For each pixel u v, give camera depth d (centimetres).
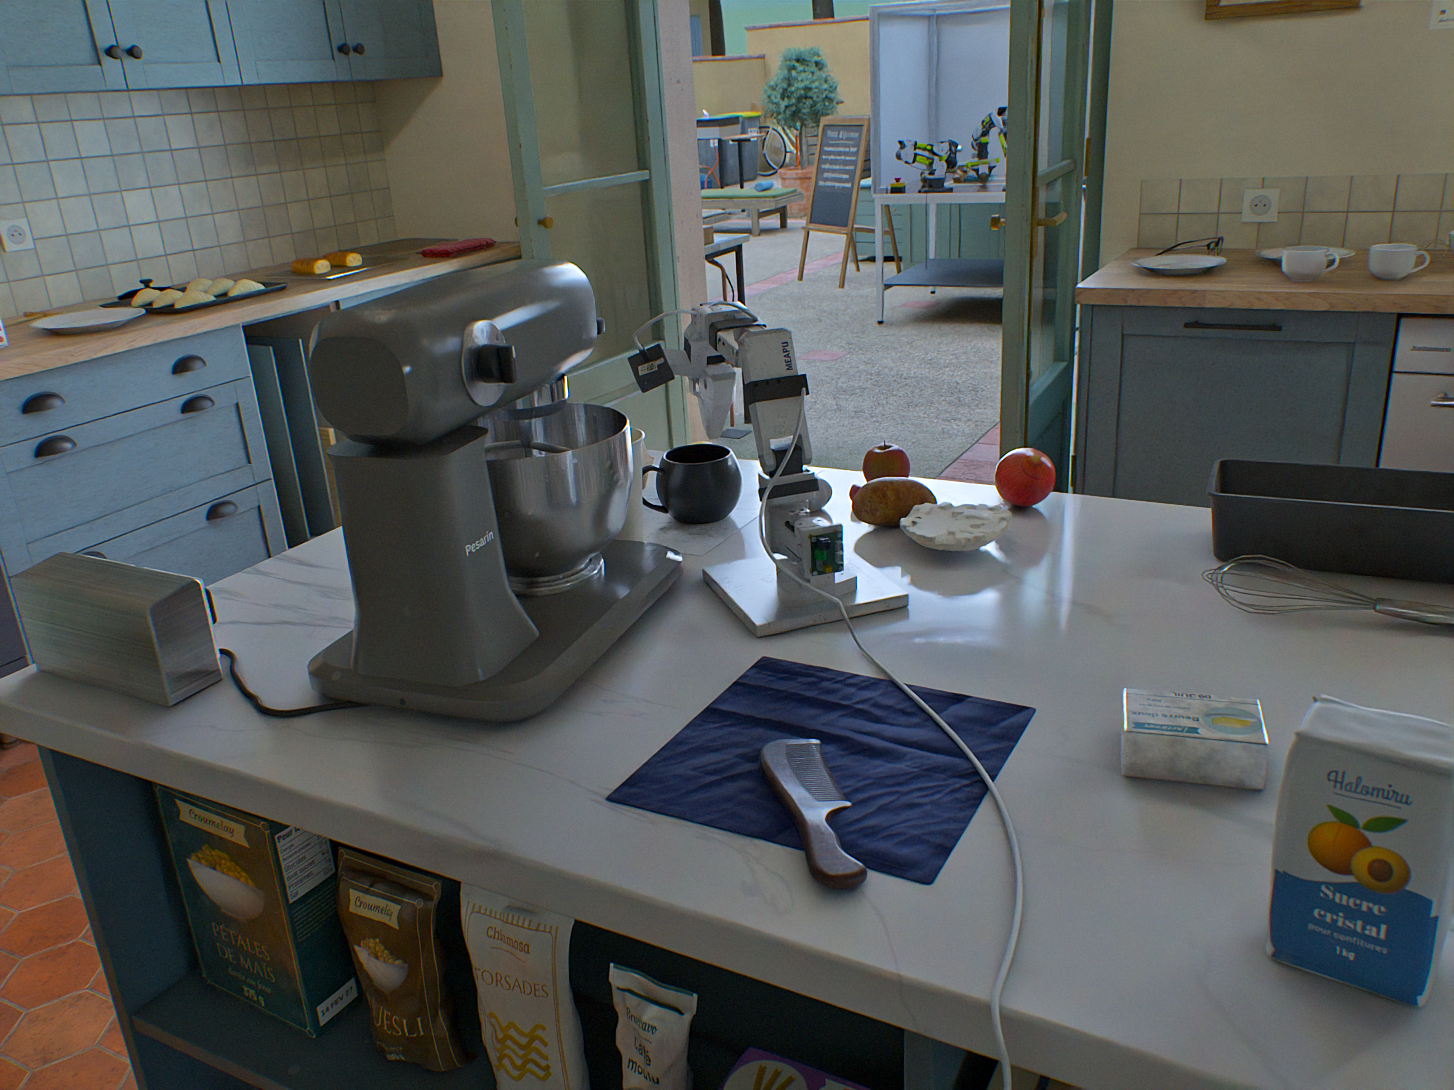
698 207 435.5
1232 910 77.1
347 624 127.0
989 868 82.4
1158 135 320.7
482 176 430.2
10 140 330.6
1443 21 283.7
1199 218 322.6
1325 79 298.8
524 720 105.5
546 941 109.3
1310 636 111.5
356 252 415.3
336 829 96.3
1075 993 71.1
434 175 440.3
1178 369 282.9
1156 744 90.1
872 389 570.3
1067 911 77.9
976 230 800.4
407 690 105.5
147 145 365.3
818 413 536.4
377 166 445.4
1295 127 305.2
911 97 725.2
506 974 111.6
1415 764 64.2
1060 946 74.9
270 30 360.2
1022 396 289.9
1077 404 357.4
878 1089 115.4
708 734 101.1
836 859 82.2
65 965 219.1
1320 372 268.8
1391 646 108.8
